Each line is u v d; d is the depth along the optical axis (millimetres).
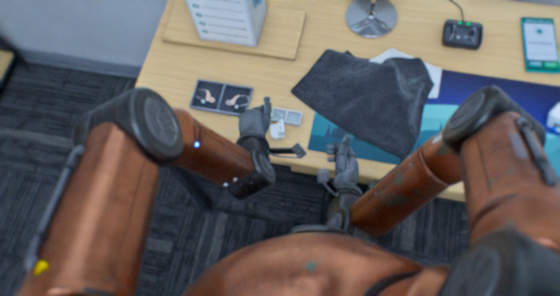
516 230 346
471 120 592
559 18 1203
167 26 1251
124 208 459
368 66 1127
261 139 903
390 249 1739
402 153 1080
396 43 1205
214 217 1829
